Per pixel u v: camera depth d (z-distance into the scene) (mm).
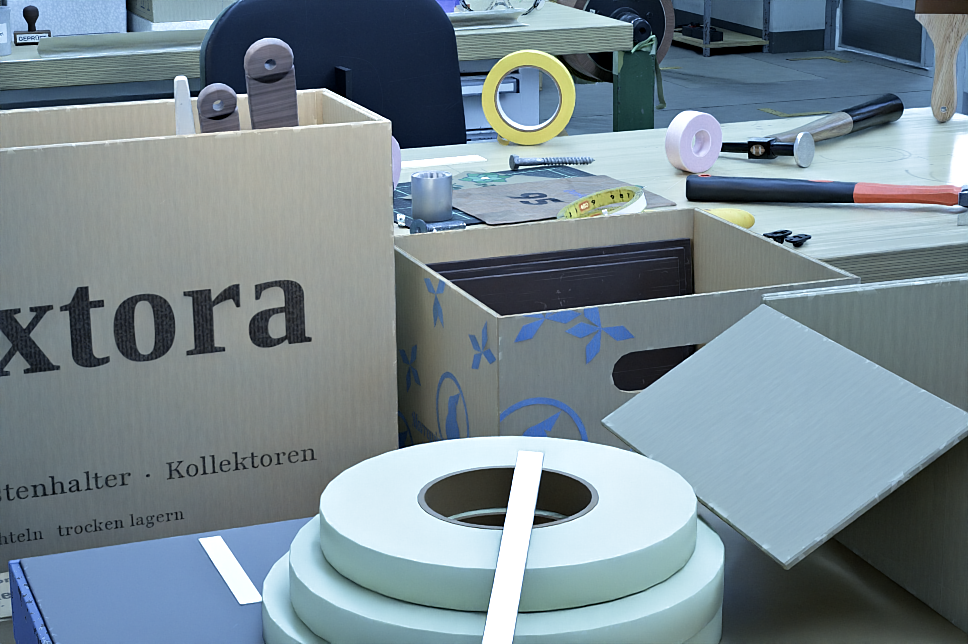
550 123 2456
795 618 922
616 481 927
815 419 939
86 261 1397
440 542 856
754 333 1038
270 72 1403
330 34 2804
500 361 1412
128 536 1459
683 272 1735
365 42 2832
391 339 1495
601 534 864
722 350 1041
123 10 3503
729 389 1004
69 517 1439
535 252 1696
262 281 1447
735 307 1470
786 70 8744
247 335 1453
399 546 853
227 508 1481
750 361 1016
